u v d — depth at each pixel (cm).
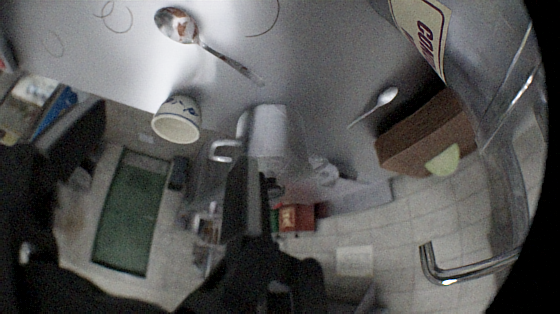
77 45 21.8
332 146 39.1
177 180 256.9
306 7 16.2
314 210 92.5
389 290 32.1
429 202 36.0
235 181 7.6
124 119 209.3
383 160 28.2
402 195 48.5
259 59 22.9
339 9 15.4
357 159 43.8
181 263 216.0
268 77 25.2
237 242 5.3
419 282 23.3
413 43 8.9
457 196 25.5
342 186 59.2
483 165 18.0
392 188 54.3
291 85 25.9
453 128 18.8
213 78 26.5
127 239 214.0
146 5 17.4
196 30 19.4
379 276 40.1
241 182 6.9
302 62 22.3
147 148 274.0
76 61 24.7
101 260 178.3
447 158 24.6
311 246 83.8
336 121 31.4
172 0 17.0
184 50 22.8
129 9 17.7
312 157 27.9
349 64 21.0
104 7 17.1
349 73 22.2
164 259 210.9
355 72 21.9
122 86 29.6
